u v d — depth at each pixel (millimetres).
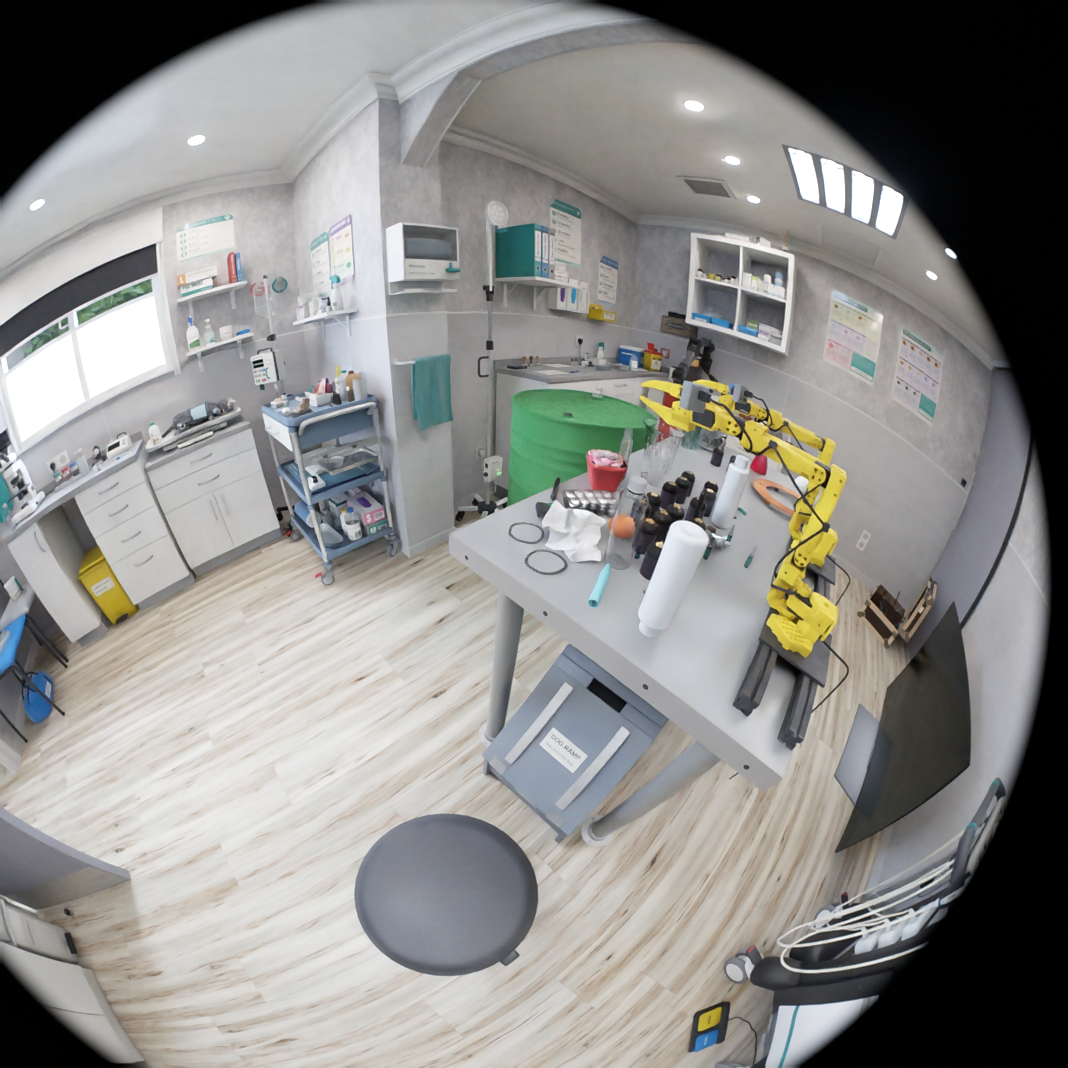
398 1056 351
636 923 660
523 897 467
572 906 743
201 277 1184
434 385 1422
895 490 1229
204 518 1758
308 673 1427
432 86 402
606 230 1757
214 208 988
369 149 697
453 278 1145
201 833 860
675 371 1898
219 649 1510
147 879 656
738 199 834
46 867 330
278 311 1699
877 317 746
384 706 1316
